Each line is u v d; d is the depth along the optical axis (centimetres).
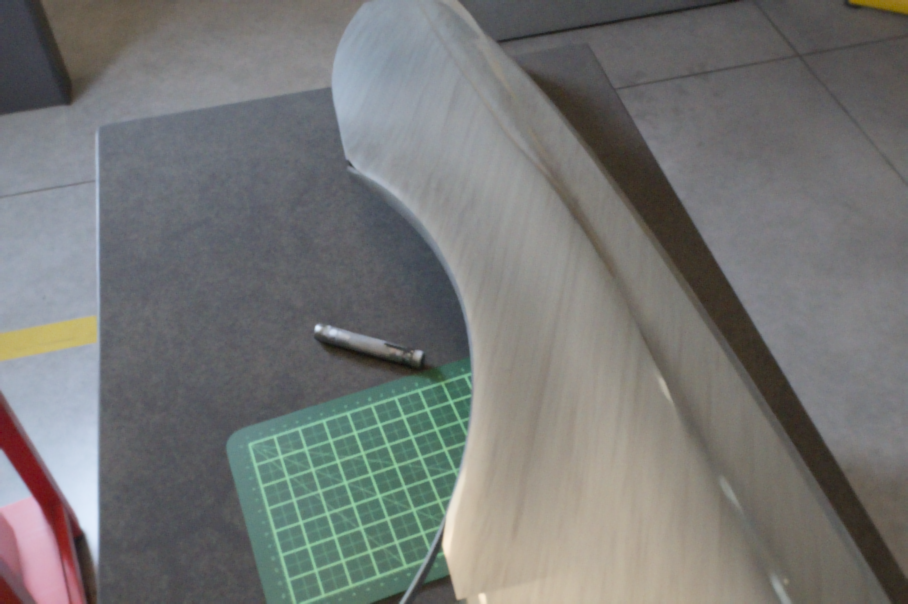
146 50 284.6
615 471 77.4
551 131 107.3
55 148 256.8
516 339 85.0
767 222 226.9
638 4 279.7
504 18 273.2
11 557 157.5
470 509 75.4
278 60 278.5
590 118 128.4
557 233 93.8
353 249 114.5
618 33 279.5
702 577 71.7
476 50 117.6
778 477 78.7
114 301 110.8
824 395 194.4
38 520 166.9
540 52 138.7
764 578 71.7
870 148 242.1
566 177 101.2
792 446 82.2
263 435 97.5
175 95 269.7
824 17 279.7
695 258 111.0
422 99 110.0
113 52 284.7
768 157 241.7
